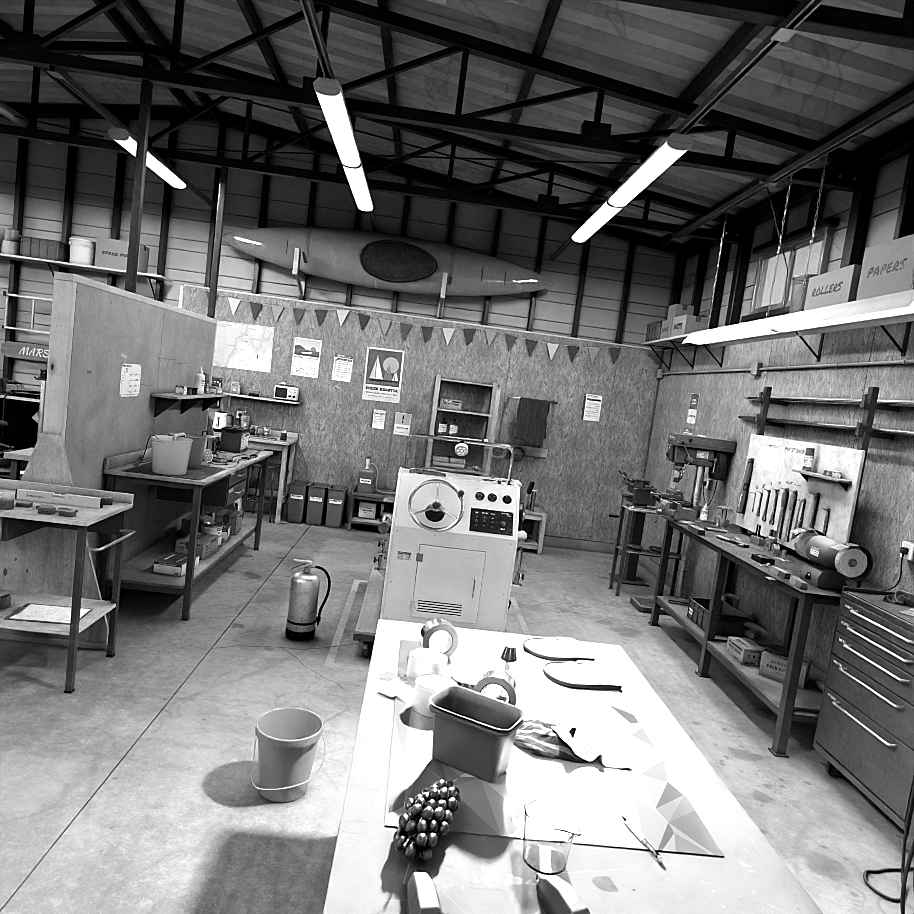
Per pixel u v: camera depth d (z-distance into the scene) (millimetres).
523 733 1740
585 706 1970
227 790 2655
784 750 3531
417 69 5110
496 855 1286
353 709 3433
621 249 7718
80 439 3834
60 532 3658
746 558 4115
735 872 1328
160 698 3292
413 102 5773
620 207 5127
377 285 7306
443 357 7645
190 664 3696
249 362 7545
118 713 3108
